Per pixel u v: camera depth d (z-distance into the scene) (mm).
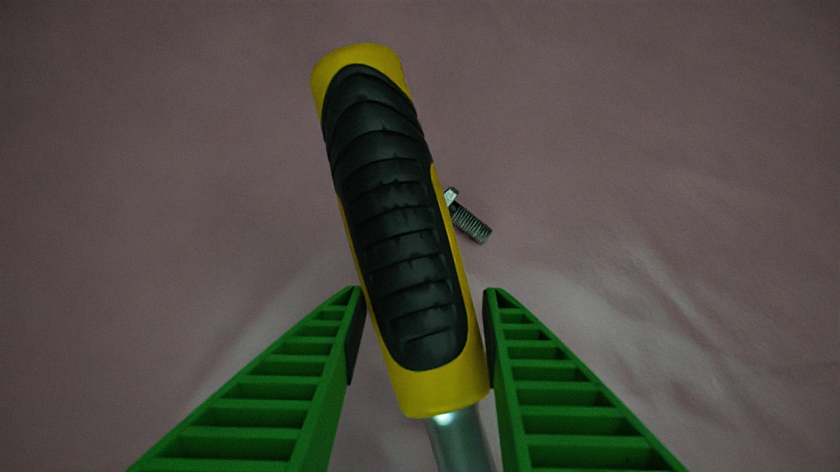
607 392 110
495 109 292
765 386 247
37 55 286
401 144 147
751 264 269
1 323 235
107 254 249
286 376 116
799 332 257
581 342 249
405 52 302
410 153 148
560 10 321
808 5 335
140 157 268
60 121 273
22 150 266
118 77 284
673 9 327
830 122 304
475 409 146
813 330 258
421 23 310
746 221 277
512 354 129
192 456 101
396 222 142
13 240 249
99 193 260
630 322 254
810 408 245
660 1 329
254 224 259
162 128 275
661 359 248
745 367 249
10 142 267
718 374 247
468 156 281
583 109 296
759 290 264
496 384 127
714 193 282
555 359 129
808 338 257
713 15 327
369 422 230
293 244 257
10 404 224
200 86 286
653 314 256
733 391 245
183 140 273
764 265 269
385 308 143
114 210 257
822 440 240
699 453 234
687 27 322
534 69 304
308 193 267
